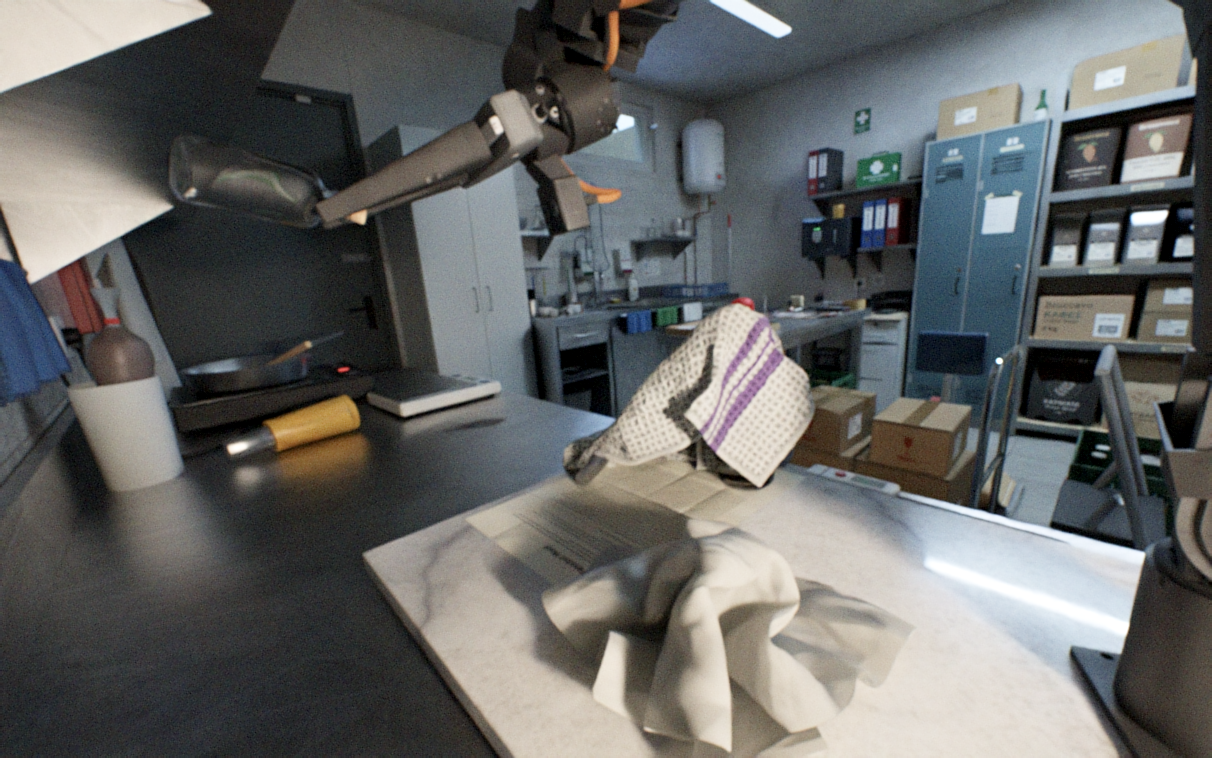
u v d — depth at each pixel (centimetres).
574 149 39.7
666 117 411.1
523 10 40.0
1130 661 23.3
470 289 263.8
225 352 233.7
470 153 32.1
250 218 233.2
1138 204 270.6
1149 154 237.6
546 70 39.4
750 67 361.7
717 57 340.3
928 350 184.1
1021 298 281.3
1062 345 272.6
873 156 359.3
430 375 137.6
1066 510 125.7
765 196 426.5
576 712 26.1
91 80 39.4
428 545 43.8
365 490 62.4
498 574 38.8
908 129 340.0
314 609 39.8
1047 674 26.5
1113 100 241.9
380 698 30.7
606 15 33.6
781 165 410.2
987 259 288.6
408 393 99.3
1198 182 19.4
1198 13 17.7
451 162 32.0
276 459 76.4
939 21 308.9
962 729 23.8
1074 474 142.9
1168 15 248.9
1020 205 272.6
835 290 400.9
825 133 379.6
